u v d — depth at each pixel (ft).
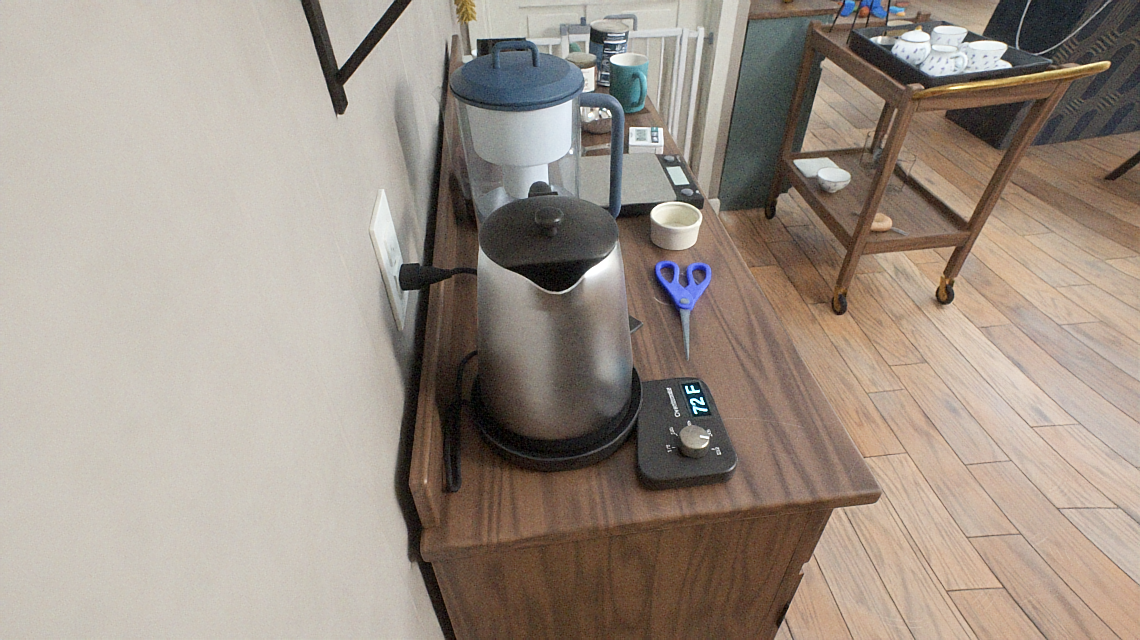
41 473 0.536
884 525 4.926
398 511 1.687
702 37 7.057
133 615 0.627
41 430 0.536
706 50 7.309
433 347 2.021
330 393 1.208
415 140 2.617
